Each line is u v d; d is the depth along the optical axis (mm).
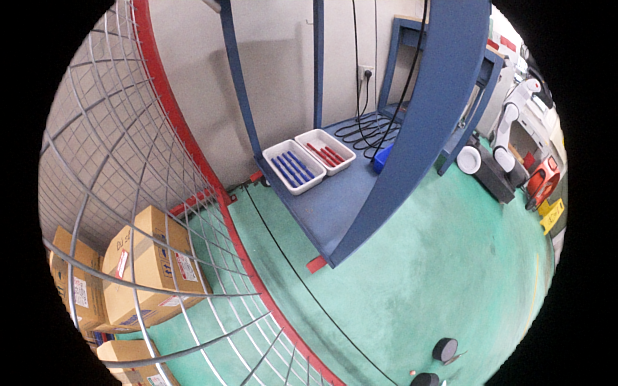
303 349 213
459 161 689
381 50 510
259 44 301
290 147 546
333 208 410
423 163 60
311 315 354
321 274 434
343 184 458
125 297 137
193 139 346
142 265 209
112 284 139
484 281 267
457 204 544
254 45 297
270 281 423
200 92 313
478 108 296
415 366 164
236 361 235
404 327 283
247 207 592
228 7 134
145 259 221
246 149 564
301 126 646
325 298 386
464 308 240
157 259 233
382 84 717
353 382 183
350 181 465
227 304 364
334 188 450
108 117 139
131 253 54
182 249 386
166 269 244
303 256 473
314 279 426
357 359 242
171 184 433
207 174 440
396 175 80
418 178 67
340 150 522
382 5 278
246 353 261
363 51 481
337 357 256
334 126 665
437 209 541
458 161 697
